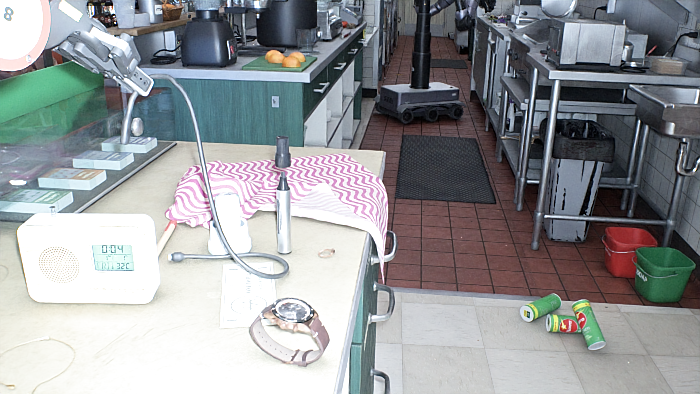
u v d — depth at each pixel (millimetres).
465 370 2099
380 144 4816
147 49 2521
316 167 1223
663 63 2656
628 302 2549
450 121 5604
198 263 821
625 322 2400
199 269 805
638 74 2649
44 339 644
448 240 3120
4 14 405
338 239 903
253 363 615
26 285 753
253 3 2709
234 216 836
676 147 3011
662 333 2326
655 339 2287
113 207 1006
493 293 2610
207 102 2444
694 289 2661
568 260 2922
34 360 608
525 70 3512
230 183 998
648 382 2040
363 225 932
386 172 4152
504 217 3426
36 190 1013
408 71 8361
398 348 2217
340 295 748
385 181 3974
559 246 3072
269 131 2457
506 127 4483
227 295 740
